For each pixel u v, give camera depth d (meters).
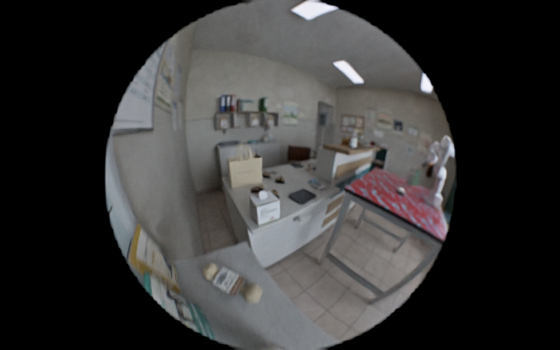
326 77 2.744
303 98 2.871
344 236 1.361
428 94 0.904
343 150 0.869
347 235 1.370
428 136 1.407
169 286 0.108
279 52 1.678
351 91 3.035
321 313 0.529
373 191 0.655
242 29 0.860
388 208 0.477
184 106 1.375
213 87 1.647
